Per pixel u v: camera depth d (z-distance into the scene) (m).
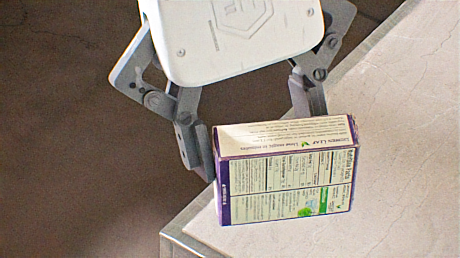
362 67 1.045
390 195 0.940
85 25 2.431
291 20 0.762
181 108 0.770
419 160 0.968
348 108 1.008
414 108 1.011
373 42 1.075
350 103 1.012
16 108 2.254
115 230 2.052
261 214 0.817
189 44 0.745
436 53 1.062
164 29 0.740
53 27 2.423
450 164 0.966
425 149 0.977
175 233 0.909
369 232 0.912
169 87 0.788
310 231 0.910
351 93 1.021
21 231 2.043
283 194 0.802
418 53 1.061
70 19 2.443
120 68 0.760
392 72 1.042
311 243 0.902
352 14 0.800
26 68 2.333
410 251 0.900
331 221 0.918
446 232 0.915
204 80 0.754
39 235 2.038
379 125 0.995
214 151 0.775
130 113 2.256
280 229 0.910
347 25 0.801
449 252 0.901
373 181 0.949
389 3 2.520
